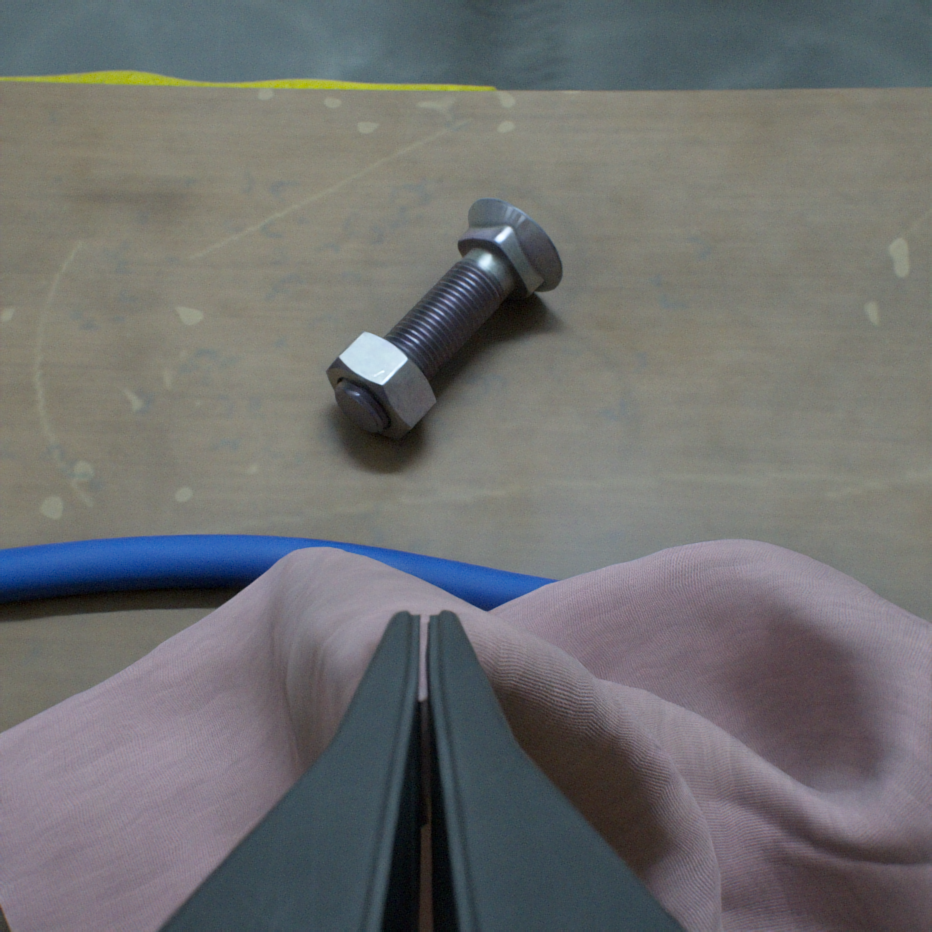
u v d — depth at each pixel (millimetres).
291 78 1707
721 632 231
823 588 217
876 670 203
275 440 295
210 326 314
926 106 336
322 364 306
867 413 287
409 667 126
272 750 229
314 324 312
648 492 280
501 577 259
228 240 329
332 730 159
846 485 277
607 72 1670
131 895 233
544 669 158
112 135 353
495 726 114
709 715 235
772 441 285
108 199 340
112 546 270
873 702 203
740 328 302
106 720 243
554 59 1691
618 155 336
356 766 108
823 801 197
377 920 91
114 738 242
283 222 331
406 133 346
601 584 245
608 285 312
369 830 100
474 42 1720
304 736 183
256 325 313
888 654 202
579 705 164
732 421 288
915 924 197
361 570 186
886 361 294
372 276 319
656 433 288
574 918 90
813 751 222
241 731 236
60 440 299
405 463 289
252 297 318
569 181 332
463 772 107
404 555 264
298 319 314
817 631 213
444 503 282
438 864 117
